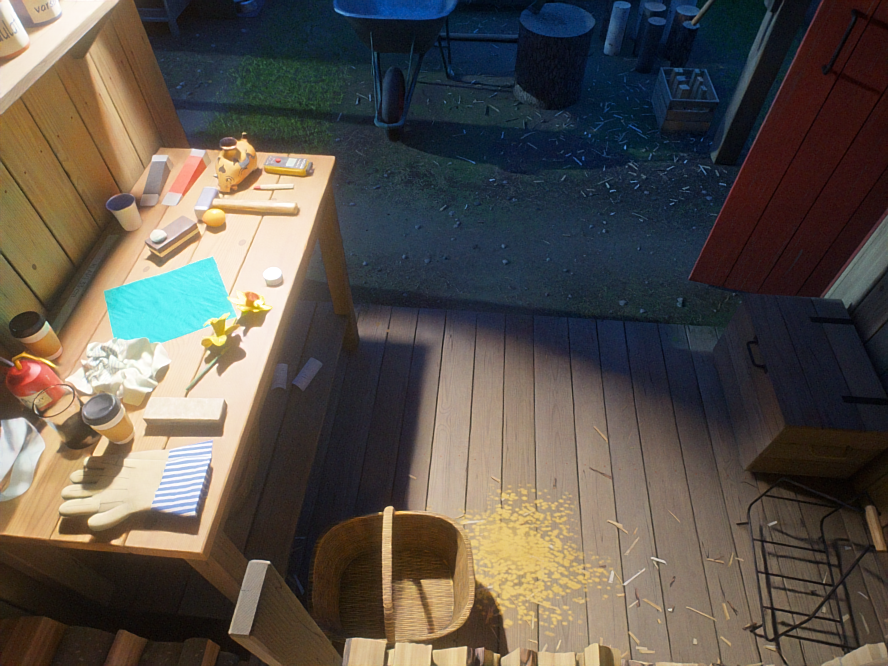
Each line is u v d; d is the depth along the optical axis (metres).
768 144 1.971
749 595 1.734
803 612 1.704
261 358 1.233
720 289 2.518
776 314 1.956
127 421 1.079
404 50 3.046
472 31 4.069
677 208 2.861
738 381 2.028
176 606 1.512
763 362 1.840
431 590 1.741
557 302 2.473
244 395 1.175
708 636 1.665
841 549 1.818
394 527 1.726
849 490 1.940
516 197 2.918
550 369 2.253
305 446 1.801
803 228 2.169
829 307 1.975
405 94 2.961
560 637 1.665
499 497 1.928
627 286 2.530
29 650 1.138
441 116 3.383
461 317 2.420
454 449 2.039
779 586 1.750
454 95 3.530
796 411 1.719
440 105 3.459
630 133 3.272
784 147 1.963
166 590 1.537
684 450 2.034
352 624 1.682
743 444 1.960
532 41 3.174
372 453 2.030
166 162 1.621
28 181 1.237
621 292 2.508
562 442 2.055
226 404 1.153
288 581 1.763
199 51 3.896
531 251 2.671
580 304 2.465
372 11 3.329
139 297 1.342
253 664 1.296
